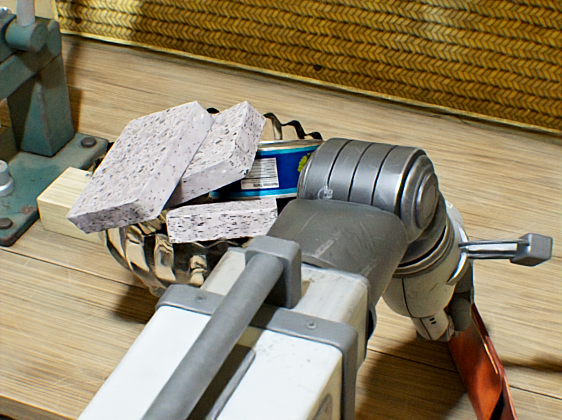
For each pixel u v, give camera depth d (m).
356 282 0.593
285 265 0.559
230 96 1.327
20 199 1.166
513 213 1.167
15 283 1.092
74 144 1.236
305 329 0.556
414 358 1.017
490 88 1.242
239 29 1.315
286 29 1.291
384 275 0.636
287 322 0.560
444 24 1.212
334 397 0.561
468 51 1.223
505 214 1.166
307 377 0.536
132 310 1.064
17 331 1.043
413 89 1.281
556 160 1.234
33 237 1.142
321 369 0.540
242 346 0.547
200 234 0.831
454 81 1.254
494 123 1.277
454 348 1.001
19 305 1.069
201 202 0.898
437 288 0.791
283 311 0.565
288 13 1.276
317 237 0.621
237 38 1.324
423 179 0.676
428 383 0.995
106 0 1.357
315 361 0.543
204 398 0.523
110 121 1.291
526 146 1.253
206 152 0.866
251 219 0.831
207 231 0.831
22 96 1.171
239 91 1.335
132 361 0.544
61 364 1.013
